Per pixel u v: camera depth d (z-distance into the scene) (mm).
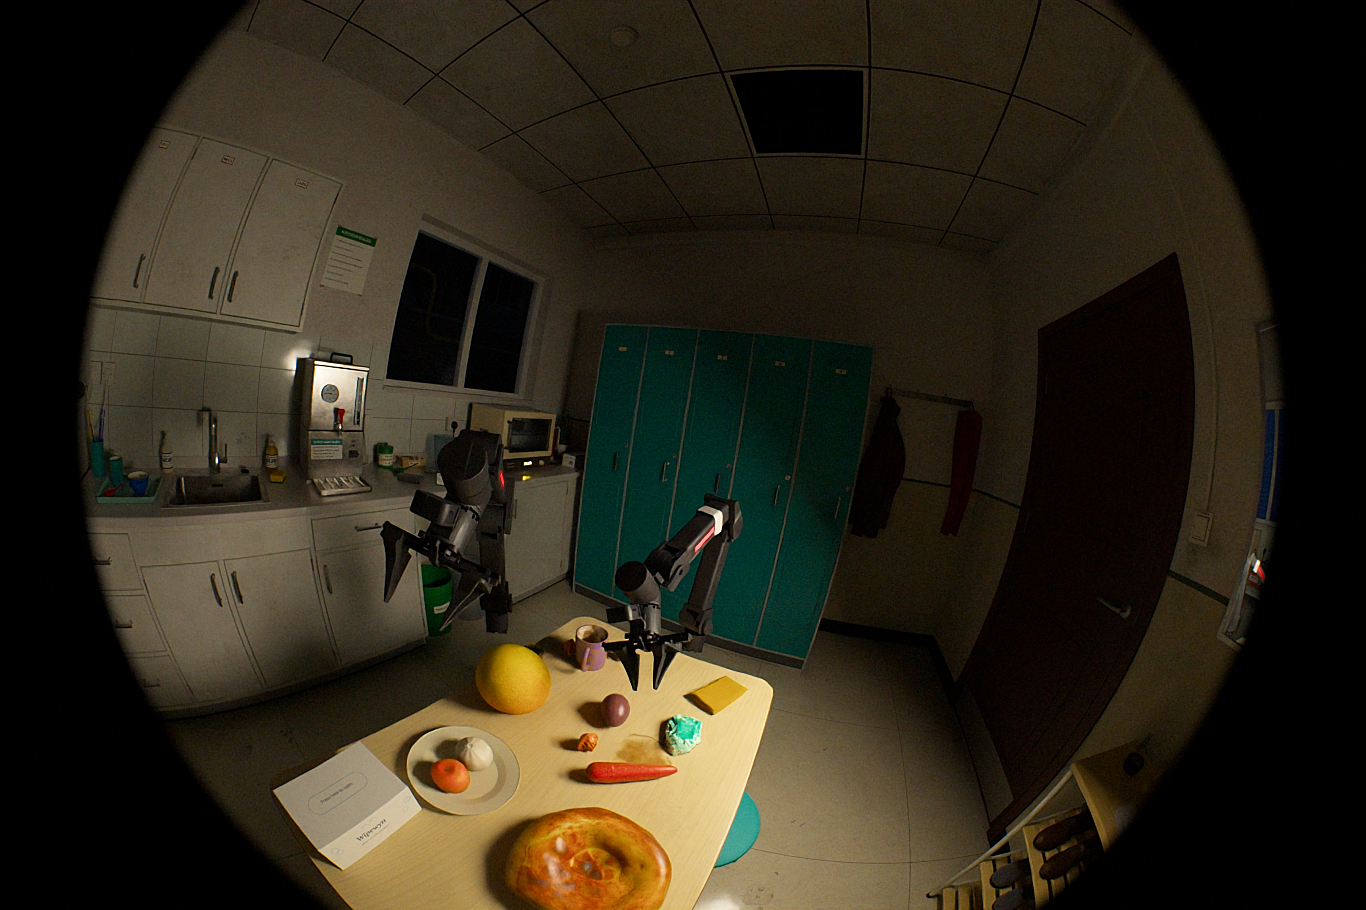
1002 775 528
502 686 470
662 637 558
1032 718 582
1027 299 1311
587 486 2220
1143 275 418
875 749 1024
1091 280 740
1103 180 489
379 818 143
